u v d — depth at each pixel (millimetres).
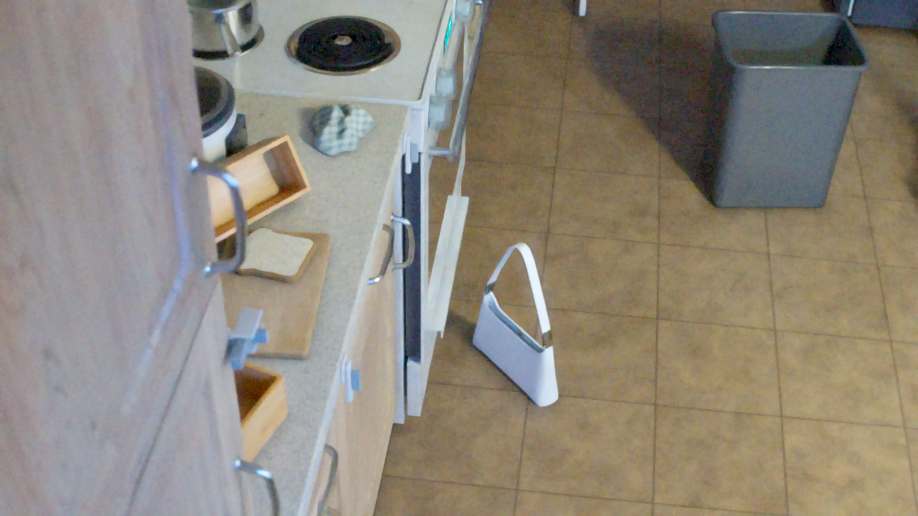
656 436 3056
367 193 2246
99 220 982
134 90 1030
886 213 3711
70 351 946
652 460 3000
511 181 3791
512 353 3146
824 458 3006
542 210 3692
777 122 3502
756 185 3654
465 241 3584
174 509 1257
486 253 3547
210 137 2138
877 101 4157
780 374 3214
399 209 2624
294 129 2387
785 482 2951
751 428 3077
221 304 1361
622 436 3055
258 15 2703
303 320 1982
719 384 3186
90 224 963
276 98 2464
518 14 4518
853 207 3729
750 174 3626
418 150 2523
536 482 2946
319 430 1836
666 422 3090
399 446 3023
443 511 2881
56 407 927
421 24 2680
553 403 3133
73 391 959
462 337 3300
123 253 1044
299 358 1936
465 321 3344
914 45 4436
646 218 3673
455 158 2590
